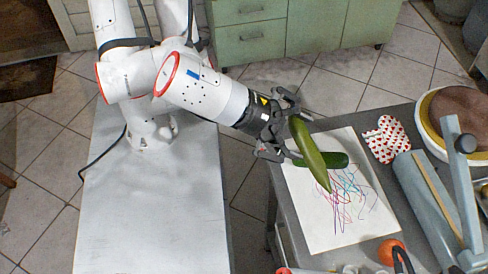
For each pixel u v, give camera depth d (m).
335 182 0.983
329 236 0.893
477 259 0.731
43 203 1.900
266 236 1.592
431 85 2.397
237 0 2.000
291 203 0.948
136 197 0.968
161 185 0.990
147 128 0.988
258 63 2.525
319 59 2.547
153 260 0.867
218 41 2.190
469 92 1.012
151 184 0.992
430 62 2.534
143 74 0.644
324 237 0.892
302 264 0.853
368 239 0.886
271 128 0.682
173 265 0.860
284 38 2.283
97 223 0.923
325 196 0.958
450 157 0.767
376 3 2.213
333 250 0.872
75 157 2.078
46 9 2.996
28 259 1.715
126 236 0.903
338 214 0.927
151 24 2.529
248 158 2.066
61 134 2.180
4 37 2.780
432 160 1.020
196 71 0.579
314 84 2.402
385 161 1.012
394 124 1.090
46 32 2.798
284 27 2.216
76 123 2.230
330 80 2.424
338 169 1.007
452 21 2.767
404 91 2.364
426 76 2.448
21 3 3.071
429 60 2.546
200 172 1.014
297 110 0.725
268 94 2.352
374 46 2.632
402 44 2.649
